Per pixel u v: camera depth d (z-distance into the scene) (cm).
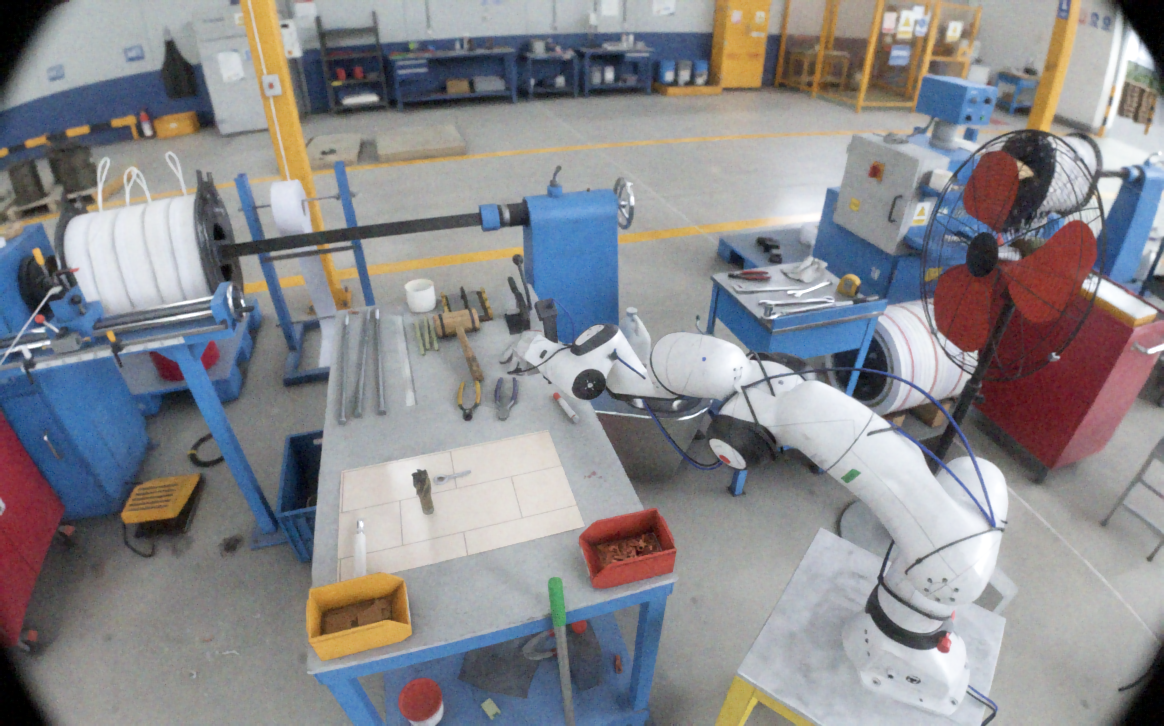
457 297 191.6
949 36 871.1
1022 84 973.4
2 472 162.4
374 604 98.1
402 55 832.1
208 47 715.3
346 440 135.9
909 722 82.5
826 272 212.8
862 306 184.2
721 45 996.6
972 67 918.6
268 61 266.7
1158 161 329.4
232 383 272.1
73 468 194.6
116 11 715.6
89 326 142.8
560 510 118.1
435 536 112.5
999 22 1054.1
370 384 154.5
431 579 104.7
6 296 159.7
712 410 232.4
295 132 289.9
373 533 112.9
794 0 1018.3
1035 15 970.1
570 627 142.0
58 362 142.6
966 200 151.8
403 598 97.6
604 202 221.7
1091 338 194.0
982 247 136.0
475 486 123.6
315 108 894.6
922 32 854.2
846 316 184.6
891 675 85.3
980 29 1102.8
